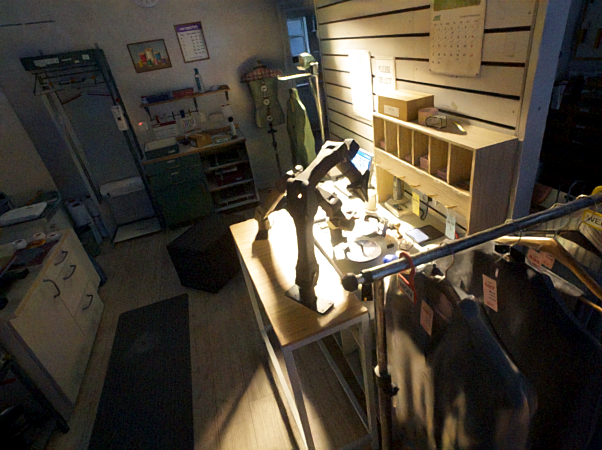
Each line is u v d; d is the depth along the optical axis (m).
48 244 2.293
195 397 2.074
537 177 3.383
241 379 2.139
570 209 0.854
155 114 3.914
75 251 2.832
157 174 3.666
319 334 1.200
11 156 3.214
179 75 3.827
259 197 4.482
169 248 2.851
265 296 1.379
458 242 0.789
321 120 2.605
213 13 3.685
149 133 3.976
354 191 1.370
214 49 3.829
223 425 1.899
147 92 3.798
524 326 0.833
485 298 0.922
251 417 1.916
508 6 1.077
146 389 2.166
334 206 1.457
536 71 1.049
